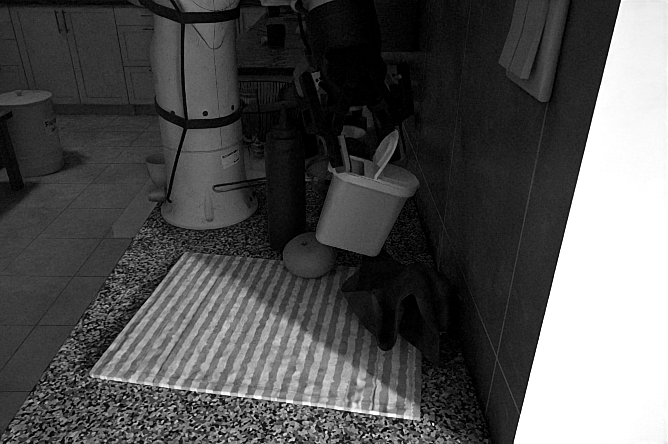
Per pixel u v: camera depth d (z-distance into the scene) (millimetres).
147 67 4205
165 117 768
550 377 395
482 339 516
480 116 529
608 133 307
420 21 884
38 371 1770
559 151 347
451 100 655
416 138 916
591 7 305
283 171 702
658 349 381
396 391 519
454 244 634
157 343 581
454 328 613
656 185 322
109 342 588
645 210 330
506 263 448
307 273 673
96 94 4317
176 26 697
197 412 501
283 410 503
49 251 2461
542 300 372
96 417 495
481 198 523
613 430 420
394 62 1236
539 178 379
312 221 847
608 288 357
